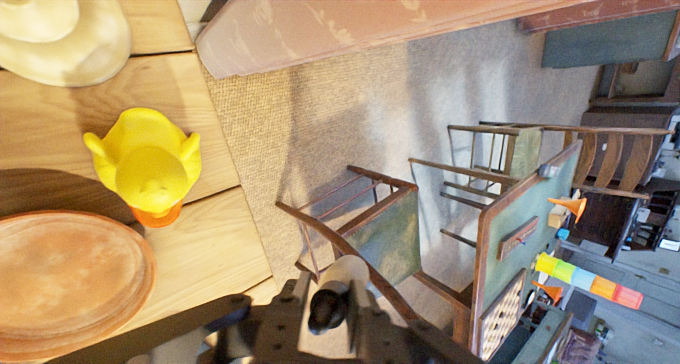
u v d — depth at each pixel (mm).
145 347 66
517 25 1926
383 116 1383
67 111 181
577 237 3974
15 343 188
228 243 274
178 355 73
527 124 1678
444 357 85
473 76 1767
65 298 203
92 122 190
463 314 1050
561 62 2212
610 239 3653
